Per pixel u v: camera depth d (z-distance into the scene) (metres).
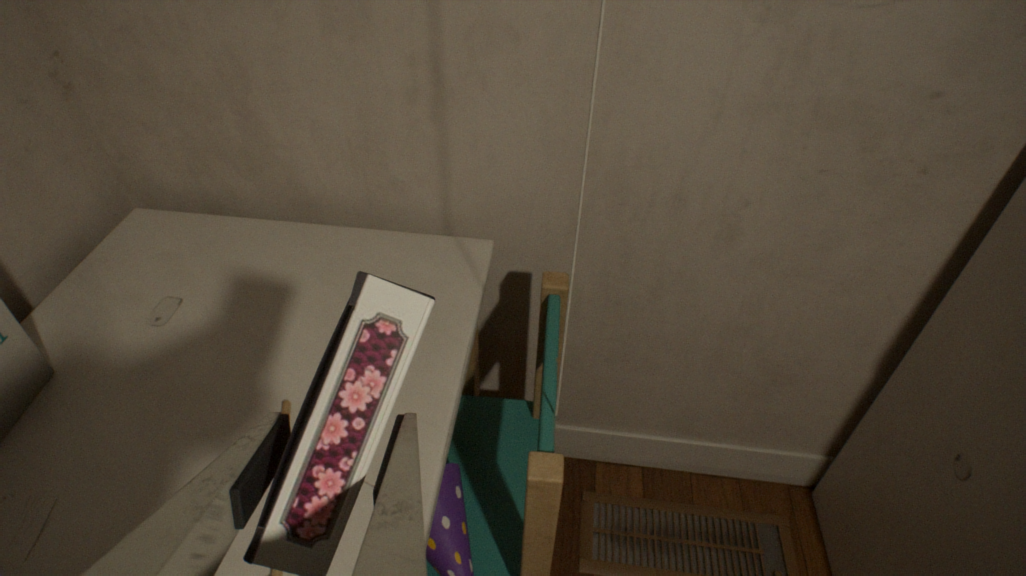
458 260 0.736
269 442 0.143
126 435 0.553
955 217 0.699
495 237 0.808
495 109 0.687
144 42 0.690
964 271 0.717
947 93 0.610
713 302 0.832
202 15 0.660
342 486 0.133
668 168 0.707
